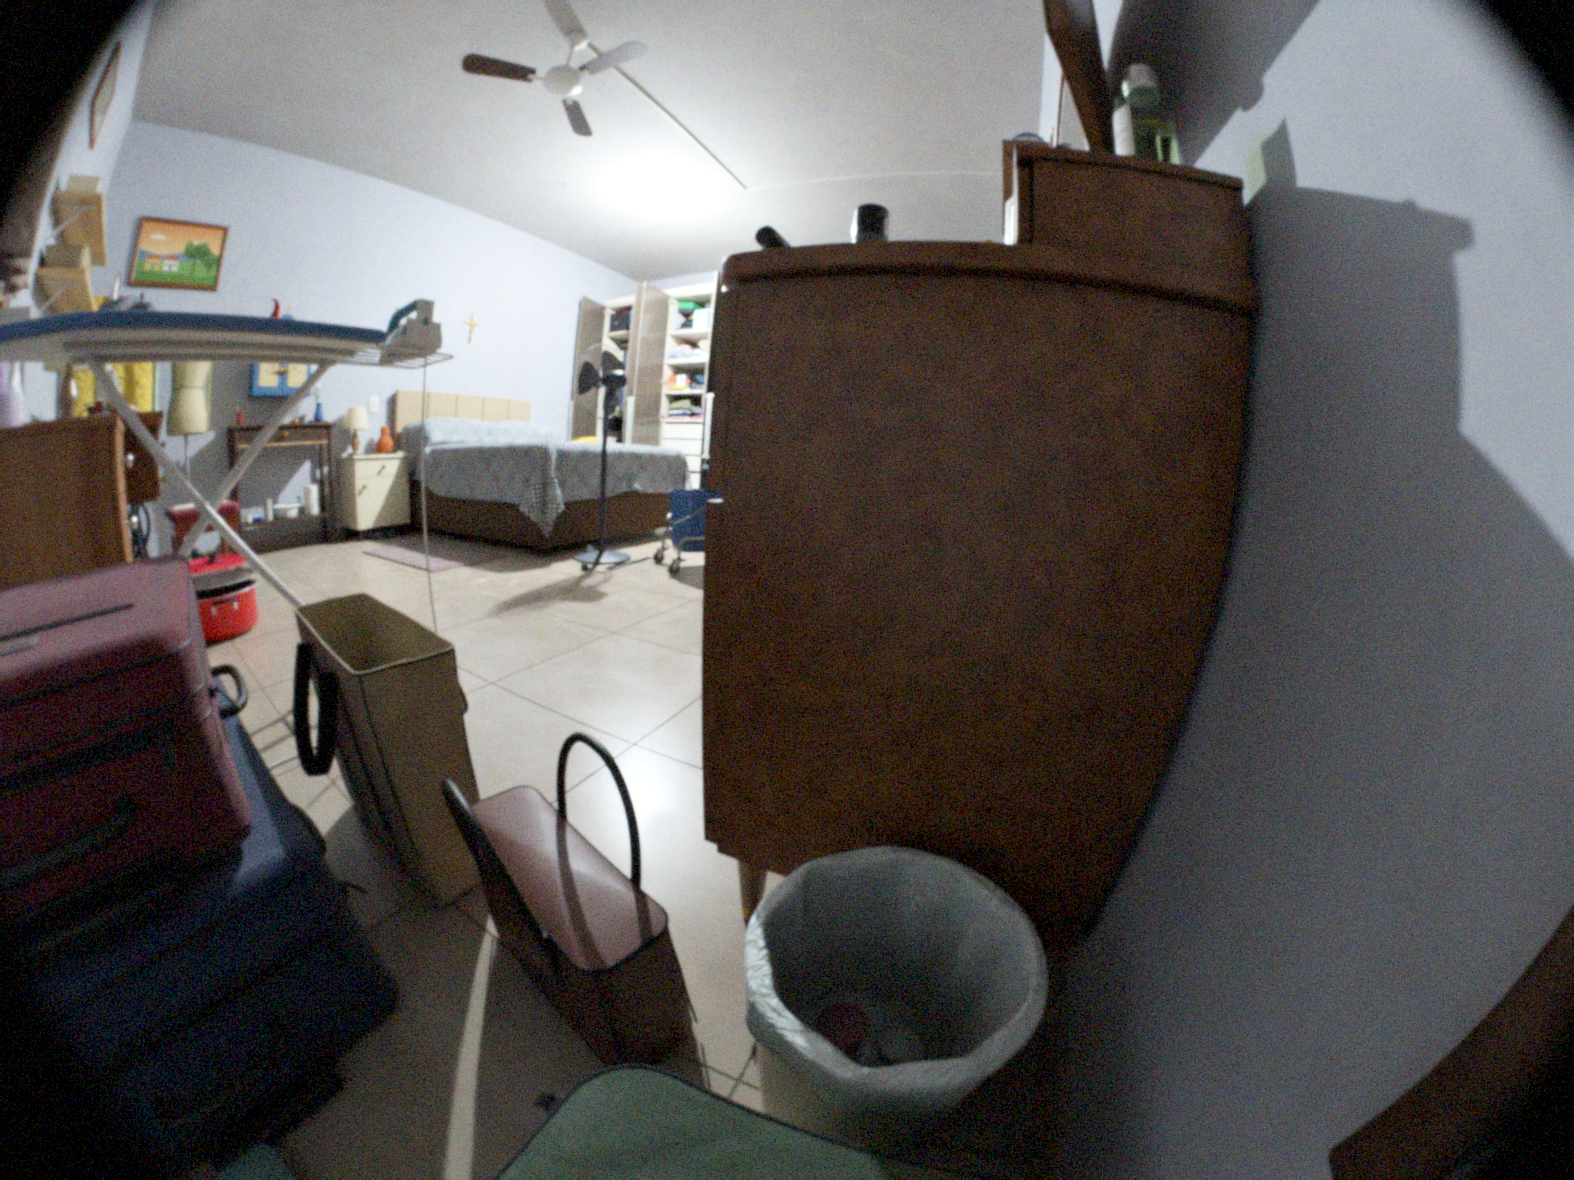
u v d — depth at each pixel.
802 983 0.371
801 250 0.346
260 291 1.677
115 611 0.170
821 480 0.397
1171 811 0.322
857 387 0.371
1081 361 0.309
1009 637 0.369
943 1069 0.202
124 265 0.766
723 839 0.519
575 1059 0.335
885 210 0.585
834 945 0.411
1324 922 0.123
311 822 0.444
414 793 0.439
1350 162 0.113
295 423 2.038
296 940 0.228
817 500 0.401
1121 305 0.288
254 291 1.638
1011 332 0.322
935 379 0.349
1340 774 0.148
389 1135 0.184
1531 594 0.058
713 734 0.492
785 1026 0.232
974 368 0.337
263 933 0.201
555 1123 0.135
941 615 0.385
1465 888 0.059
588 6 1.175
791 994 0.369
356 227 2.129
